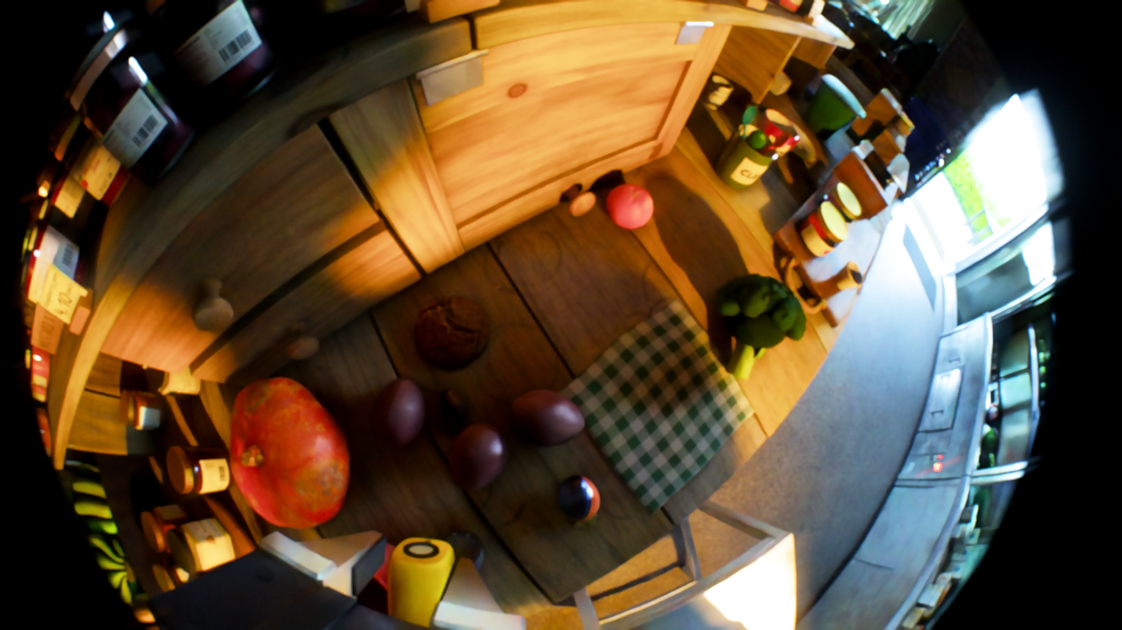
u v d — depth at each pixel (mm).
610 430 338
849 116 450
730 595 276
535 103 248
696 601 278
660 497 311
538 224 422
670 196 452
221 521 209
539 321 380
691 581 632
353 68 121
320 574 53
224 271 168
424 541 174
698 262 416
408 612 117
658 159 477
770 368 368
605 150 381
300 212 188
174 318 148
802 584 646
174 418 279
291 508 205
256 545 238
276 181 153
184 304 151
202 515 202
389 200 242
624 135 371
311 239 216
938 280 1272
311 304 282
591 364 363
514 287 404
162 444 253
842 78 1085
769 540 327
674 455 329
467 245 384
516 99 233
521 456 326
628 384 357
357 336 361
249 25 77
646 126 377
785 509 800
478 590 77
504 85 205
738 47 466
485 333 365
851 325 1070
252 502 197
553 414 290
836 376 984
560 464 325
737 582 284
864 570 485
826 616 434
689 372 364
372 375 346
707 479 318
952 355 822
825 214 356
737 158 413
